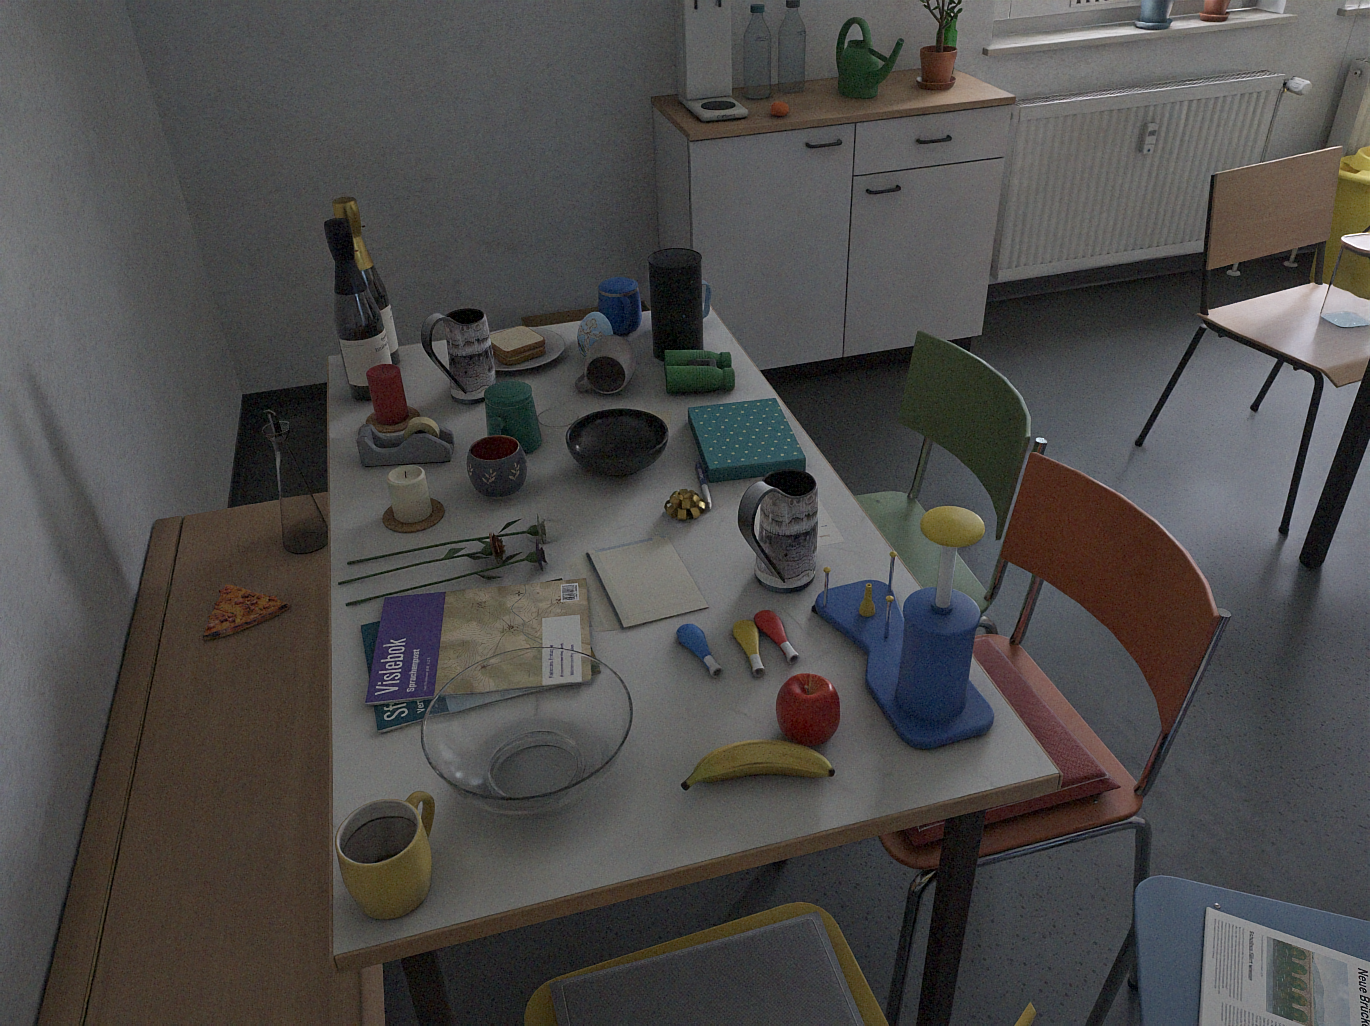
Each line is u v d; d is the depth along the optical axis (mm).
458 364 1966
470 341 1941
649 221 3589
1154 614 1541
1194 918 1399
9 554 1502
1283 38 3857
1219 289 4116
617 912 1955
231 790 1619
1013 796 1224
